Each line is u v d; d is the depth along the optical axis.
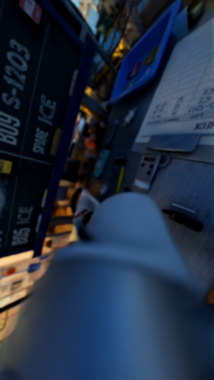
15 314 1.393
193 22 0.191
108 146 0.373
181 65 0.199
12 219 0.374
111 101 0.366
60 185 2.709
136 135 0.274
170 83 0.214
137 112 0.292
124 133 0.325
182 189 0.166
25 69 0.267
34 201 0.401
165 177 0.193
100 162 0.379
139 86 0.261
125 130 0.324
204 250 0.131
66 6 0.395
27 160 0.342
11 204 0.356
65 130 0.323
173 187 0.178
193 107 0.169
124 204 0.060
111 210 0.060
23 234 0.419
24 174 0.350
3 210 0.348
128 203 0.060
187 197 0.158
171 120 0.198
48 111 0.331
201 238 0.136
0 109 0.266
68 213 3.289
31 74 0.278
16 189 0.351
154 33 0.255
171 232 0.168
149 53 0.289
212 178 0.138
